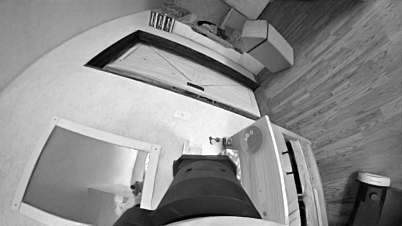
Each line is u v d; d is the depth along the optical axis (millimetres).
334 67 667
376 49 296
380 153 279
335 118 639
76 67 397
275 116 1297
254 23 938
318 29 796
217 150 675
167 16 989
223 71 1499
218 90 1332
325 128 709
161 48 1220
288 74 1209
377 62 309
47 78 257
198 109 765
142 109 553
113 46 642
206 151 633
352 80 515
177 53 1329
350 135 502
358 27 388
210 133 714
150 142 496
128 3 841
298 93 1041
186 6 2251
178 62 1233
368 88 396
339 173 507
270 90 1472
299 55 1066
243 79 1613
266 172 381
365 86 417
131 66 839
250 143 509
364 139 399
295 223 260
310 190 454
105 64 641
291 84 1148
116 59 779
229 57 1585
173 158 518
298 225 263
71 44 408
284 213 252
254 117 1670
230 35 2354
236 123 897
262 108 1552
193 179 73
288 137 591
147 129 519
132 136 460
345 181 446
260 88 1689
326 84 745
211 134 714
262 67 1693
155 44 1095
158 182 424
